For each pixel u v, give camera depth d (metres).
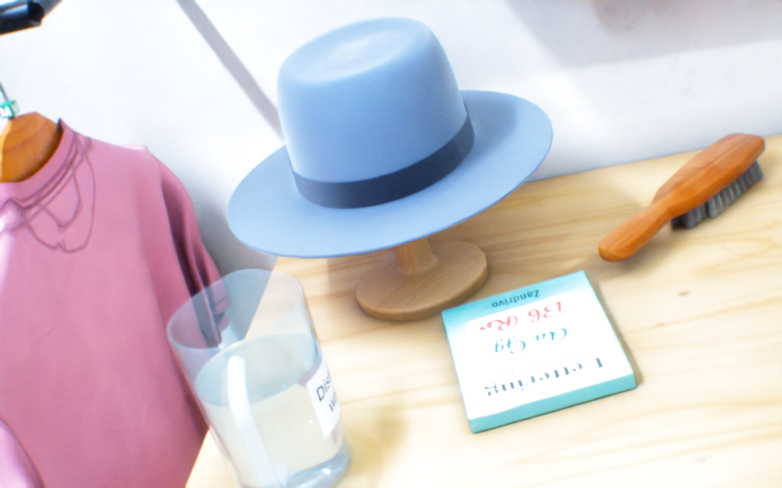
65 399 1.080
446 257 1.208
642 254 1.156
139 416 1.191
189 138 1.373
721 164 1.186
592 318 1.055
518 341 1.054
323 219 1.090
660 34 1.259
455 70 1.302
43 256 1.074
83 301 1.126
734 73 1.270
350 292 1.240
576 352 1.018
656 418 0.945
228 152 1.376
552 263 1.185
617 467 0.908
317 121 1.055
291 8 1.290
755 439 0.895
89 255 1.149
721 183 1.167
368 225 1.059
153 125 1.371
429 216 1.045
